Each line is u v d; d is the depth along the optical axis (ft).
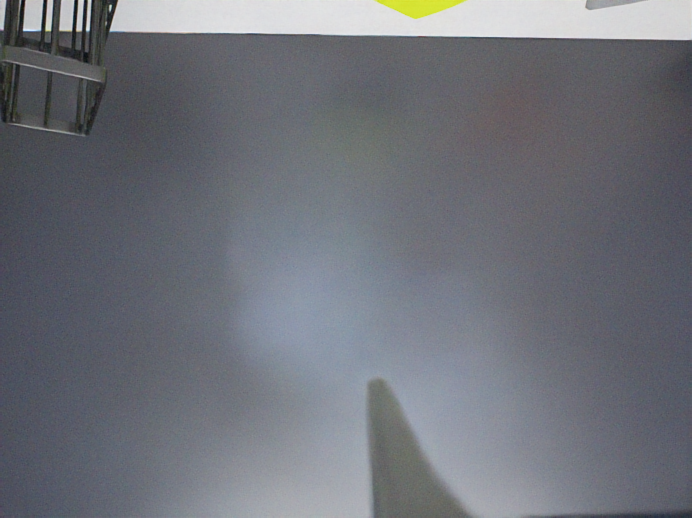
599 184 2.249
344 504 2.009
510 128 2.267
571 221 2.219
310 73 2.258
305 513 1.998
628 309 2.176
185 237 2.129
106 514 1.963
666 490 2.076
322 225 2.164
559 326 2.151
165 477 1.992
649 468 2.086
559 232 2.209
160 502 1.978
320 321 2.106
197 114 2.207
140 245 2.115
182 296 2.094
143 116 2.194
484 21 2.206
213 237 2.134
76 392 2.021
